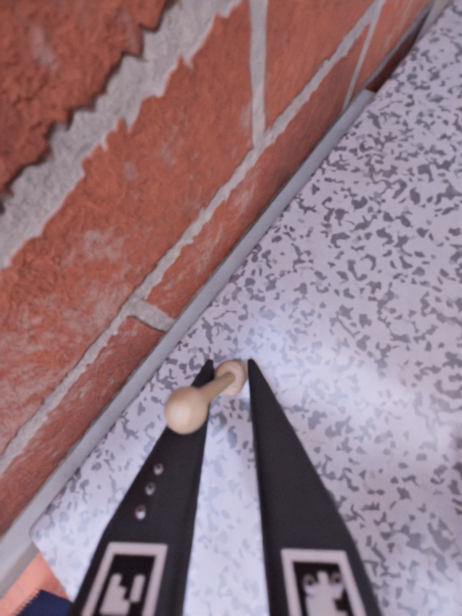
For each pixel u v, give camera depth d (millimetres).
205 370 137
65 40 53
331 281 169
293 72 125
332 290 168
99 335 131
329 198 183
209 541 149
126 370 189
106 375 167
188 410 61
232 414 162
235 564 144
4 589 224
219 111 101
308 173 223
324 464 147
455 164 171
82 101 62
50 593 932
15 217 66
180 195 114
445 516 131
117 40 60
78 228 83
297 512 67
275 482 75
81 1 51
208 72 86
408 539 132
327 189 184
